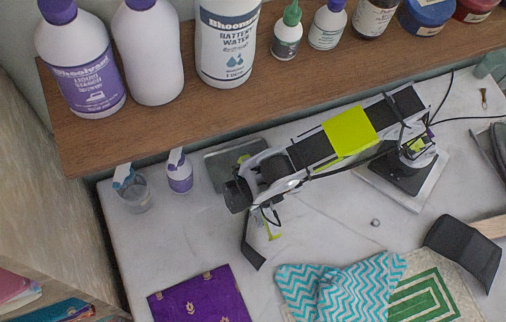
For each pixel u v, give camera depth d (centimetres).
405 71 71.2
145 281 100.8
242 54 59.8
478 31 76.0
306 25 72.8
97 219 107.1
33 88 71.6
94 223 100.7
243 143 115.5
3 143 53.2
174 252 103.9
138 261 102.3
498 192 118.4
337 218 111.1
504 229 109.9
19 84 69.6
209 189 110.8
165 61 55.9
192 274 102.4
